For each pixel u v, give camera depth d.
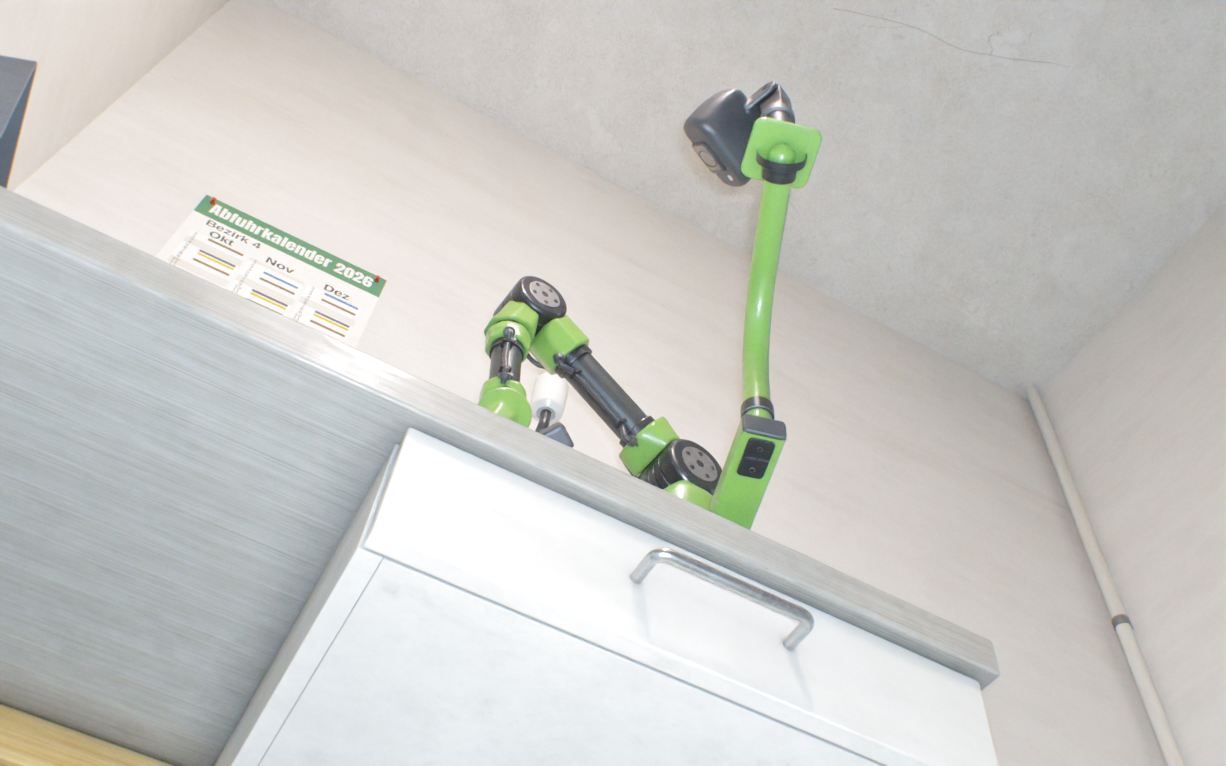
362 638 0.800
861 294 2.667
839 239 2.589
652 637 0.789
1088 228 2.531
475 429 0.838
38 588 0.957
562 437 1.020
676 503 0.892
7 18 1.291
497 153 2.374
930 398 2.540
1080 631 2.129
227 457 0.859
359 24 2.377
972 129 2.418
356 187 2.016
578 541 0.823
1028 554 2.245
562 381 1.485
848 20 2.304
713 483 1.228
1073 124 2.397
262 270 1.719
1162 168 2.439
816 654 0.862
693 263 2.449
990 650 0.957
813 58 2.353
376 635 0.797
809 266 2.634
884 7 2.284
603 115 2.456
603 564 0.818
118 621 0.974
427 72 2.427
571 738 0.848
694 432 1.978
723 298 2.399
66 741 1.052
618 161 2.515
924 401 2.514
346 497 0.875
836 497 2.051
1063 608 2.160
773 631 0.857
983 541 2.195
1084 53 2.310
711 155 1.169
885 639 0.925
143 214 1.682
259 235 1.778
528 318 1.252
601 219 2.388
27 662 1.014
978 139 2.430
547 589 0.773
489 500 0.808
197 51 2.086
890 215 2.546
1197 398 2.282
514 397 1.135
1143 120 2.382
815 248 2.606
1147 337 2.508
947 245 2.579
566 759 0.863
